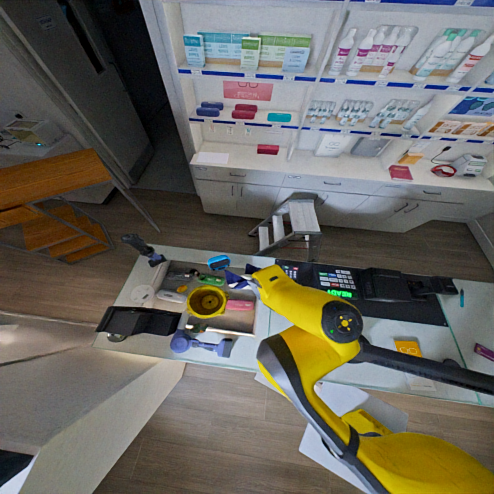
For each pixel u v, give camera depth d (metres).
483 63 0.891
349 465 0.213
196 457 1.206
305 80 0.979
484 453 1.234
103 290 1.781
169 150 3.019
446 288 0.750
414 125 1.235
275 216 1.648
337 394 0.752
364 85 0.966
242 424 1.293
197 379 1.424
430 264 1.979
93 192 2.121
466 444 1.256
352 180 1.425
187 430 1.273
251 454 1.217
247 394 1.381
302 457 1.213
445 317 0.853
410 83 0.937
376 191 1.518
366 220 1.942
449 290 0.745
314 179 1.477
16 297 1.734
